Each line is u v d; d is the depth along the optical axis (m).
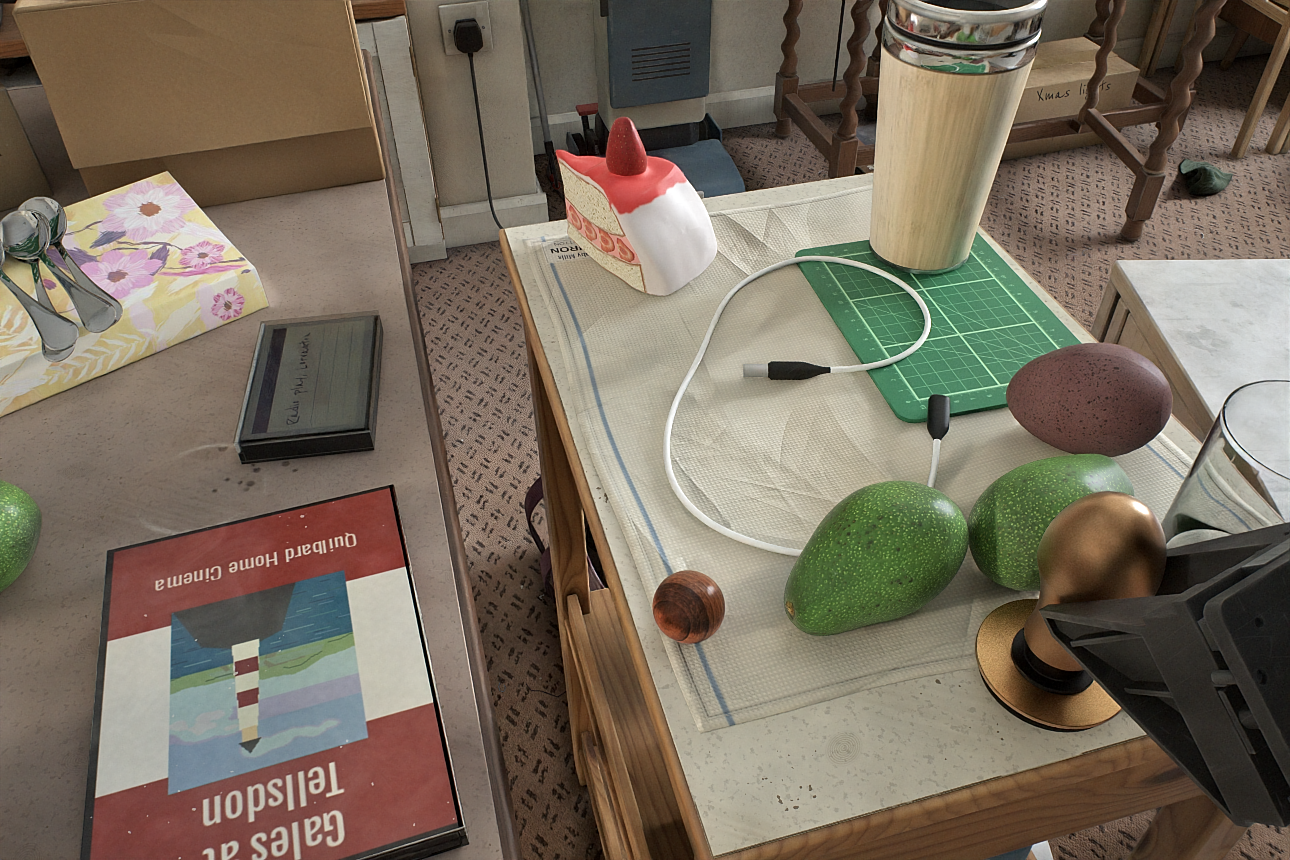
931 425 0.538
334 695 0.415
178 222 0.657
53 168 0.792
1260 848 1.107
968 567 0.478
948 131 0.581
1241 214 2.105
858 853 0.446
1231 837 0.552
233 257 0.637
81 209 0.658
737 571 0.478
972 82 0.559
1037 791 0.409
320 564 0.467
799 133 2.412
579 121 2.324
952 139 0.585
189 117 0.682
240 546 0.476
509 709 1.251
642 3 1.898
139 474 0.534
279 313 0.641
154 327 0.603
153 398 0.580
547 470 0.829
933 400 0.549
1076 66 2.263
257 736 0.401
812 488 0.518
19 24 0.633
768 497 0.514
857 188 0.749
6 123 0.714
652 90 2.016
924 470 0.527
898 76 0.579
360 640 0.435
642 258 0.625
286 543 0.477
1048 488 0.435
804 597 0.429
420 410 0.569
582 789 1.170
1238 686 0.277
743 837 0.382
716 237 0.701
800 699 0.425
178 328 0.613
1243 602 0.276
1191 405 0.636
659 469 0.530
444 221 2.011
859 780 0.399
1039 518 0.430
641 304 0.642
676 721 0.419
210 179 0.731
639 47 1.952
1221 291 0.710
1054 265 1.972
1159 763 0.473
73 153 0.672
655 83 2.008
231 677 0.422
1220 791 0.305
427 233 1.903
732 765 0.404
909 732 0.414
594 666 0.880
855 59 1.951
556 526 0.875
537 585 1.396
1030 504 0.433
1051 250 2.013
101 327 0.564
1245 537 0.356
